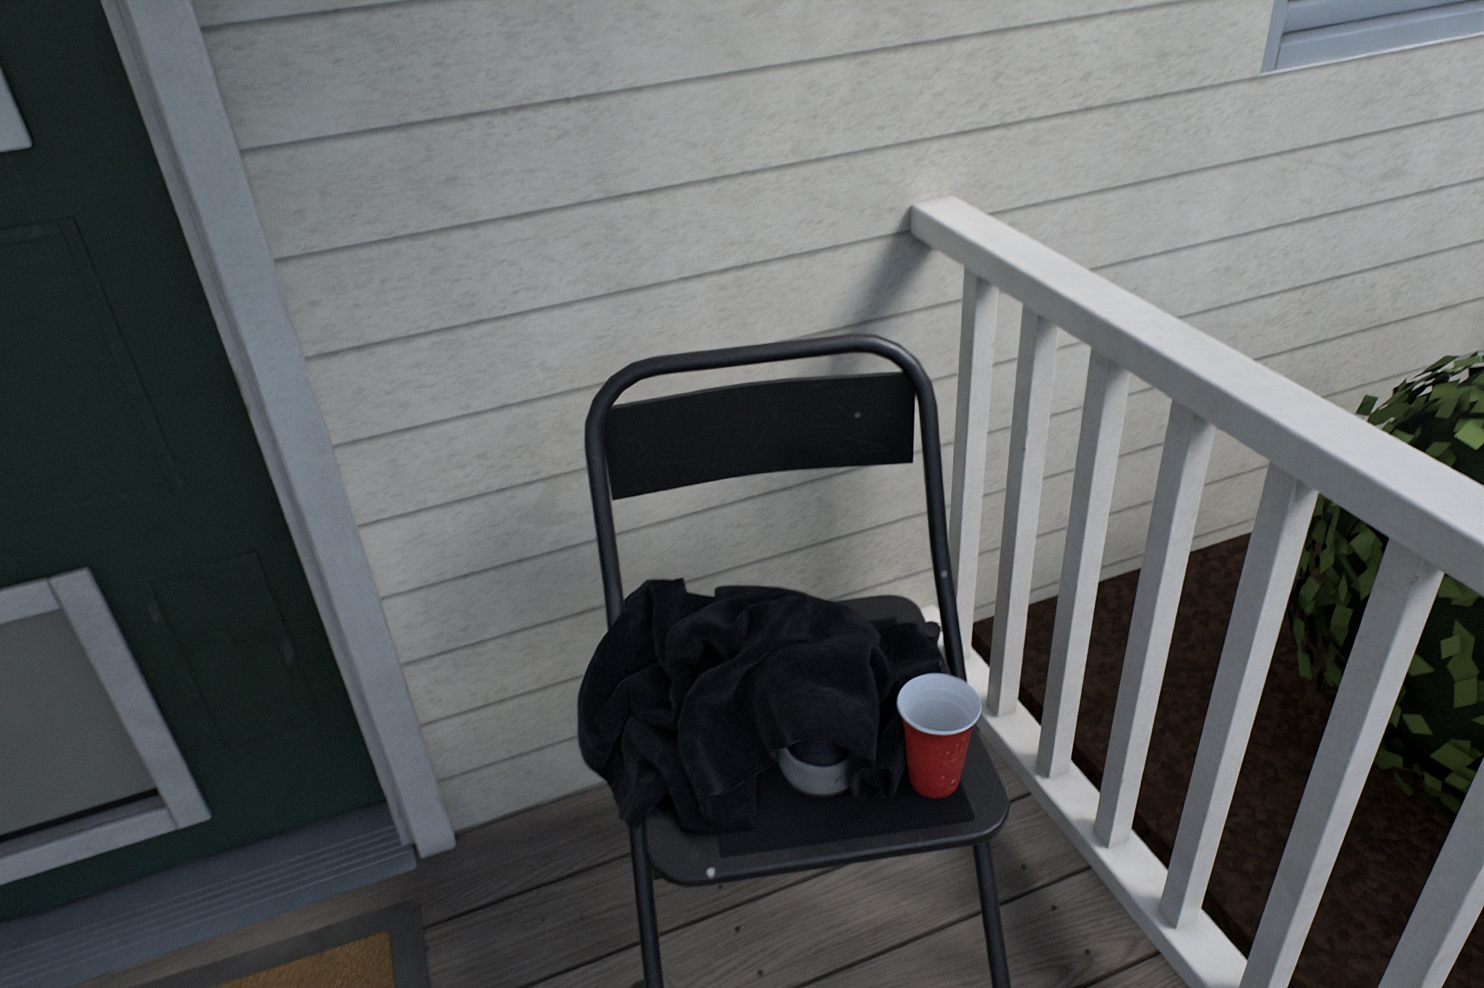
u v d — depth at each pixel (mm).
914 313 1503
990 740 1595
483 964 1487
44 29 1068
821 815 1089
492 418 1349
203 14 1028
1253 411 943
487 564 1455
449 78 1135
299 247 1165
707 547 1578
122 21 1008
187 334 1260
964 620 1648
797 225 1369
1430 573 853
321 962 1493
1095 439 1193
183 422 1309
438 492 1374
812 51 1263
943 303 1513
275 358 1185
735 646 1171
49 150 1120
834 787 1098
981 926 1488
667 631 1227
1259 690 1090
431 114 1146
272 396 1205
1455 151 1730
